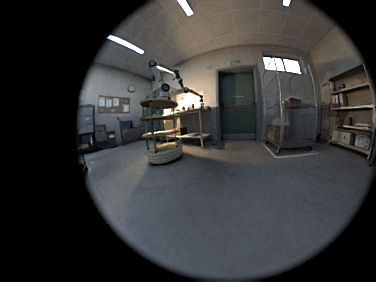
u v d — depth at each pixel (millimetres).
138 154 823
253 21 618
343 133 500
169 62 1600
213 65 1609
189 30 756
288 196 311
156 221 133
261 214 248
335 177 227
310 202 198
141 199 208
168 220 171
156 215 166
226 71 1654
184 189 426
